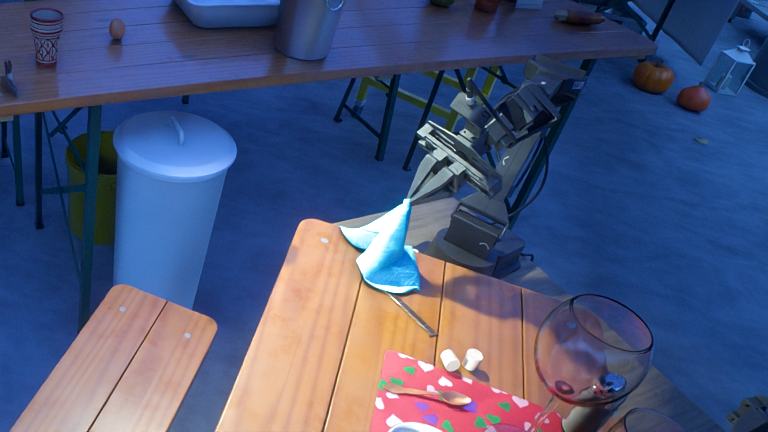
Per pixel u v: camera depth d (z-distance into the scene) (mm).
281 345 937
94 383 1269
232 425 835
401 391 877
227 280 2217
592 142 3043
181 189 1631
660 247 2445
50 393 1249
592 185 2754
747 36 4452
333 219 2489
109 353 1326
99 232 2292
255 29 1800
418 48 1760
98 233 2296
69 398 1242
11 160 2552
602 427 842
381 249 1022
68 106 1480
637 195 2715
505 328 975
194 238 1757
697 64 3924
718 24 3517
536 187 2718
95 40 1703
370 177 2715
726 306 2204
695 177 2860
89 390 1257
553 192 2696
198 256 1826
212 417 1806
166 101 3138
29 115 2999
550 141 2086
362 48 1737
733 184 2836
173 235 1730
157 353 1329
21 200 2478
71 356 1317
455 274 1063
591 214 2589
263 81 1588
